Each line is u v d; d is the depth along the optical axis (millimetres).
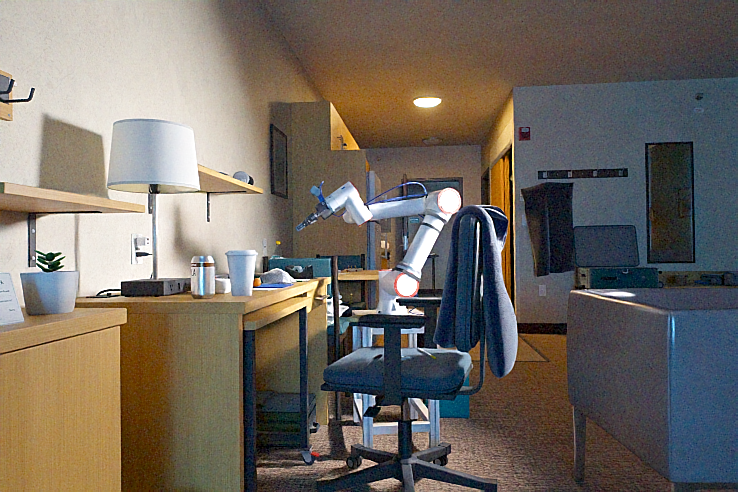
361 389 1661
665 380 1300
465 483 1772
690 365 1284
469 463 2136
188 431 1394
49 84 1504
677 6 3692
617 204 5362
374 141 8105
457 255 1674
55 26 1532
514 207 5486
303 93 4779
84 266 1649
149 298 1519
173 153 1592
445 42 4280
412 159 8580
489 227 1642
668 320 1301
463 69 4925
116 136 1581
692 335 1288
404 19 3846
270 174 3698
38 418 756
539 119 5451
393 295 2338
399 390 1552
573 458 2174
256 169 3385
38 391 757
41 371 763
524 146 5465
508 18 3850
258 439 2154
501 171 6443
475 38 4207
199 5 2539
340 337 2837
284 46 4128
